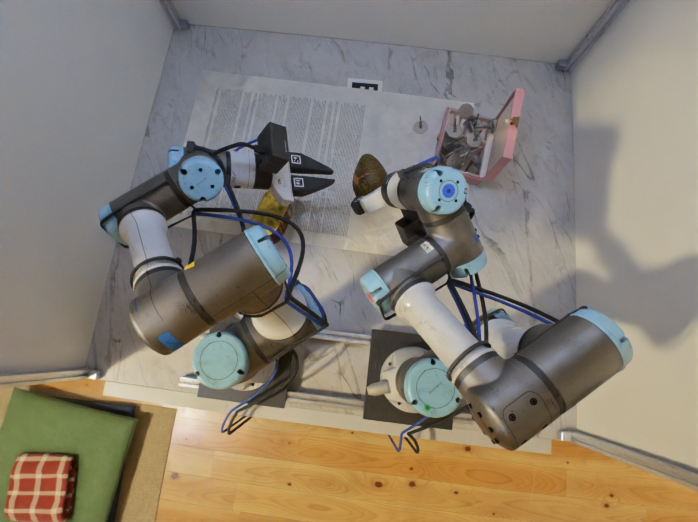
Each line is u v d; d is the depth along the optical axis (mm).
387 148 952
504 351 531
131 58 865
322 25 988
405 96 985
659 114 678
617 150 784
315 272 883
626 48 787
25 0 578
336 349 845
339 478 1614
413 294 507
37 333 689
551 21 888
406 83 994
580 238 881
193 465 1624
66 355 772
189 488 1603
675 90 646
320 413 818
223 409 820
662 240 641
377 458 1632
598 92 872
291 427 1659
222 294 421
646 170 696
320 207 917
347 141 956
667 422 585
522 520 1577
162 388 826
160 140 957
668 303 613
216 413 1671
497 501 1594
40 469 1459
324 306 866
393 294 522
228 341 622
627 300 707
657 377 616
